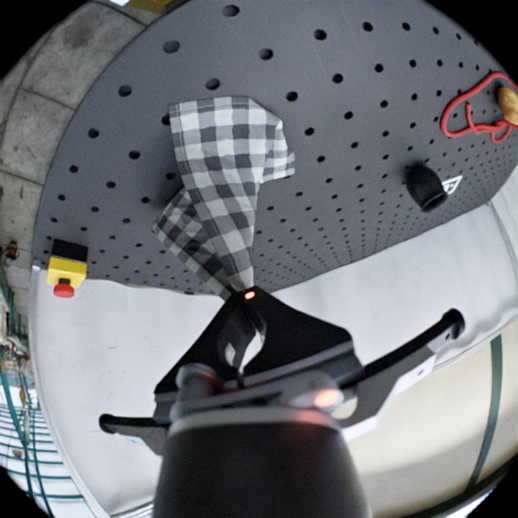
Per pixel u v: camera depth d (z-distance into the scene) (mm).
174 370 82
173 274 466
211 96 125
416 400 574
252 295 126
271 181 256
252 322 130
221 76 108
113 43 199
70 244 226
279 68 107
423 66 72
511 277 373
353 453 639
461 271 555
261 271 613
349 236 512
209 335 101
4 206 452
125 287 449
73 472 101
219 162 166
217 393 64
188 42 69
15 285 1143
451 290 567
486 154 183
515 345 305
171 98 115
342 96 138
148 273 422
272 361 69
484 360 422
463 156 211
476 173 262
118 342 366
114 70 66
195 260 177
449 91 89
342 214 386
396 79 104
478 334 460
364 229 488
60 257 206
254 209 182
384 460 544
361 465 593
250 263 158
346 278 815
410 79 98
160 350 466
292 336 77
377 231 524
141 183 194
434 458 391
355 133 189
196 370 61
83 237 233
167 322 517
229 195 165
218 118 144
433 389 545
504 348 355
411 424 547
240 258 151
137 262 361
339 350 61
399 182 300
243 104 136
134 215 239
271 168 226
